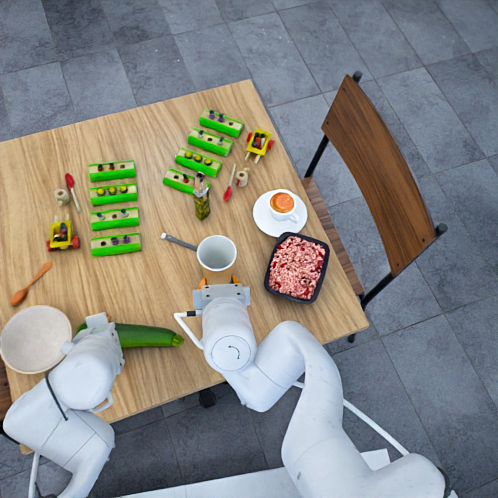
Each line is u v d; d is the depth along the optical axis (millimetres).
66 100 2170
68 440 642
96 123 1205
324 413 615
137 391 949
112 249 1050
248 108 1246
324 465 552
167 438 1617
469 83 2320
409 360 1761
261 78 2274
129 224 1085
